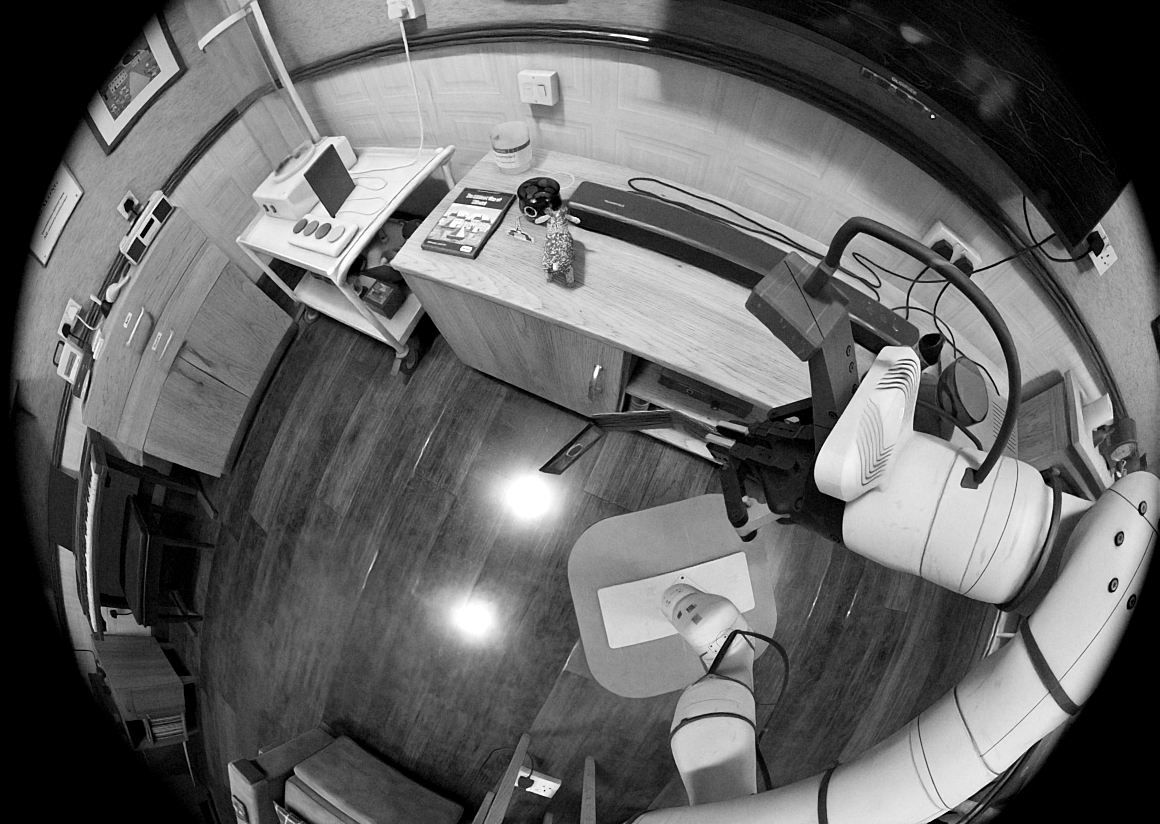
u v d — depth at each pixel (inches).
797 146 22.54
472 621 40.01
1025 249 13.53
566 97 27.04
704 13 15.28
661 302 25.91
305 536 42.69
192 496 43.19
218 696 28.28
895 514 5.13
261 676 32.96
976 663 28.55
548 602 41.05
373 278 44.73
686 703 11.90
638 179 30.35
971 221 16.99
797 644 37.75
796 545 42.50
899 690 32.15
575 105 27.67
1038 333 17.96
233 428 42.95
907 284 27.39
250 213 42.92
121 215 14.86
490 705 35.91
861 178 21.57
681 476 46.04
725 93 21.28
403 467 46.52
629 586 30.78
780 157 24.36
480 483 45.93
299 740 23.02
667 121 26.12
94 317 15.24
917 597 37.80
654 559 31.92
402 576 41.65
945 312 26.52
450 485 45.81
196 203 29.95
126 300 17.00
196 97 17.33
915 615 36.76
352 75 27.24
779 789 4.03
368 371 51.26
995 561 2.95
